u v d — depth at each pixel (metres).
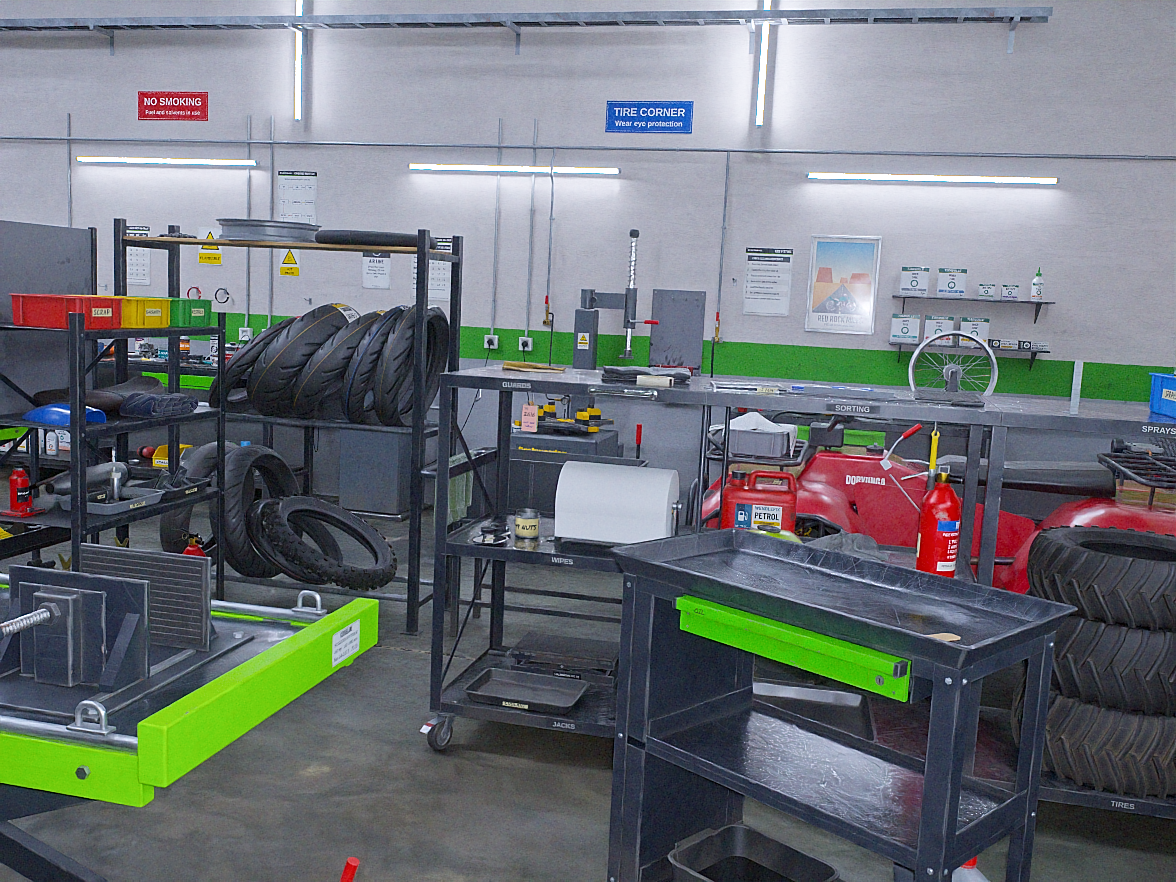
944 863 1.977
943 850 1.968
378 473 7.117
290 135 7.604
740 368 7.053
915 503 4.412
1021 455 6.708
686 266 7.060
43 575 1.809
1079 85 6.399
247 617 2.176
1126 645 3.101
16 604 1.821
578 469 3.594
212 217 7.817
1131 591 3.066
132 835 2.954
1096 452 6.605
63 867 2.284
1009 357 6.660
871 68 6.658
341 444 7.156
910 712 3.730
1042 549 3.323
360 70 7.430
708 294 7.047
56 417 3.872
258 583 5.012
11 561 5.656
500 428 4.070
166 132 7.826
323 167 7.573
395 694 4.073
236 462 4.959
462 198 7.363
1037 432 6.671
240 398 5.158
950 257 6.675
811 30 6.715
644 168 7.052
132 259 8.004
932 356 6.765
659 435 7.229
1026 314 6.610
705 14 6.657
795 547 2.649
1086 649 3.146
